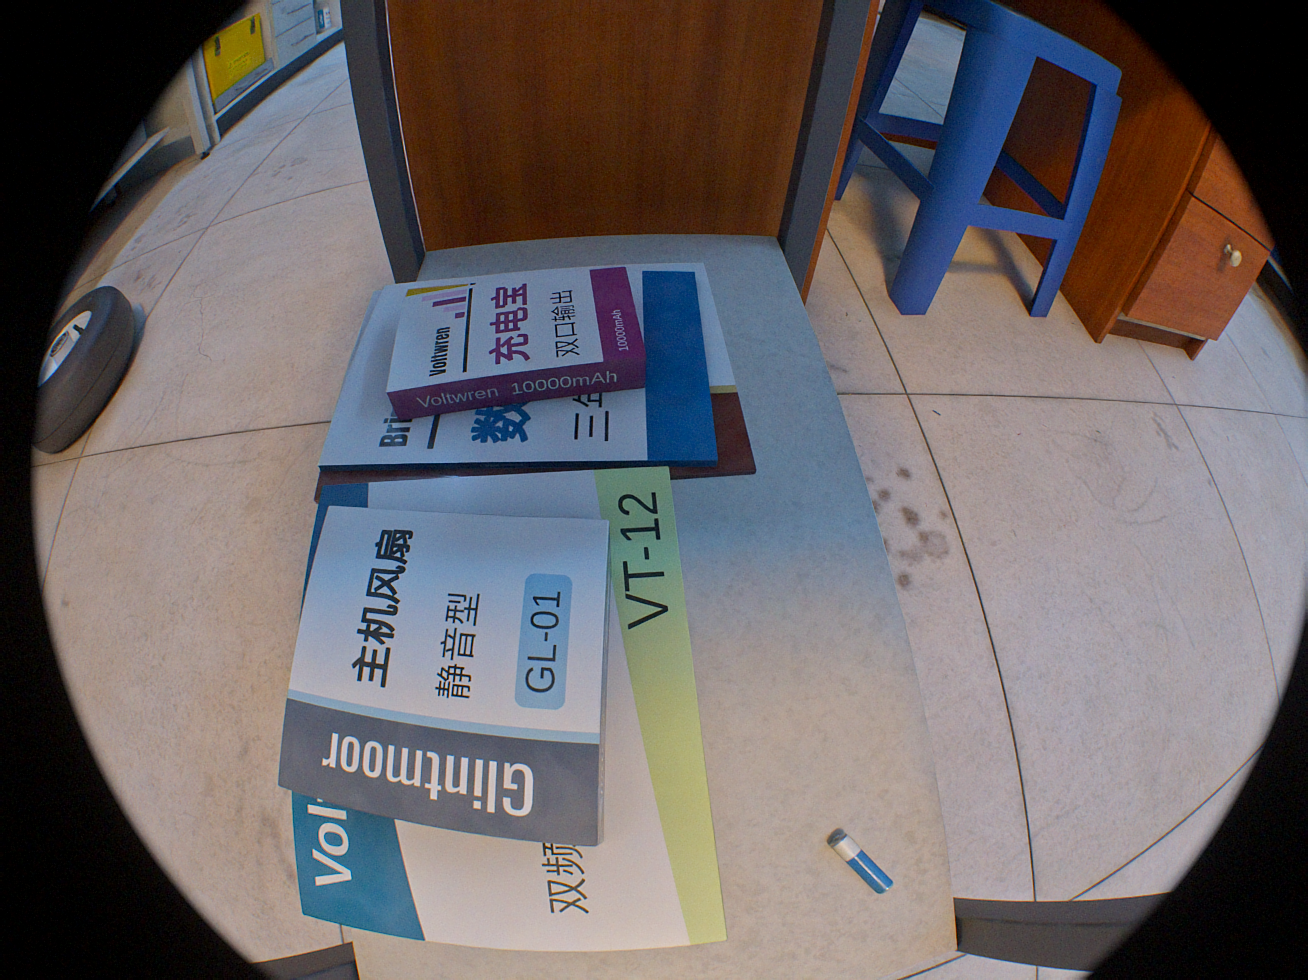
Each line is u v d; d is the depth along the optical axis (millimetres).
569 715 191
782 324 451
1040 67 693
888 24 573
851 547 348
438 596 210
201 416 572
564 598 215
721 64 425
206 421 568
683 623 260
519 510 285
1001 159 759
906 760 277
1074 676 470
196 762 355
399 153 384
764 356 430
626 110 459
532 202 533
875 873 233
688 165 518
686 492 362
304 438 565
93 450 526
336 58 1600
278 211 844
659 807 214
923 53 1893
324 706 180
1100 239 702
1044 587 526
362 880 178
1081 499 592
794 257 518
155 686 384
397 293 433
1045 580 530
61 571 417
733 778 271
